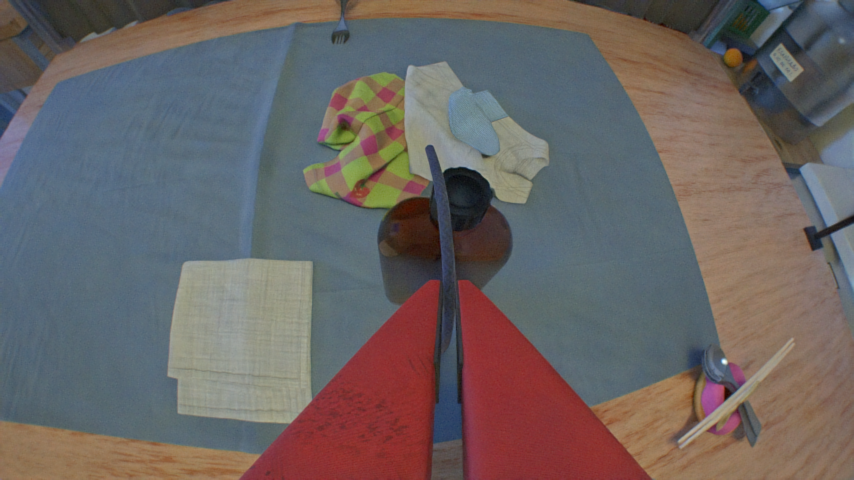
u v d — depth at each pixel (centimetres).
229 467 26.1
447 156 42.1
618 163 48.1
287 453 5.0
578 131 49.6
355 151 39.2
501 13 61.8
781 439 32.3
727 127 59.8
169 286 32.5
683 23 74.8
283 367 31.0
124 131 40.2
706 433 32.6
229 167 39.8
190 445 26.0
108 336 28.5
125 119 41.1
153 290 32.0
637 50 65.1
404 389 7.2
